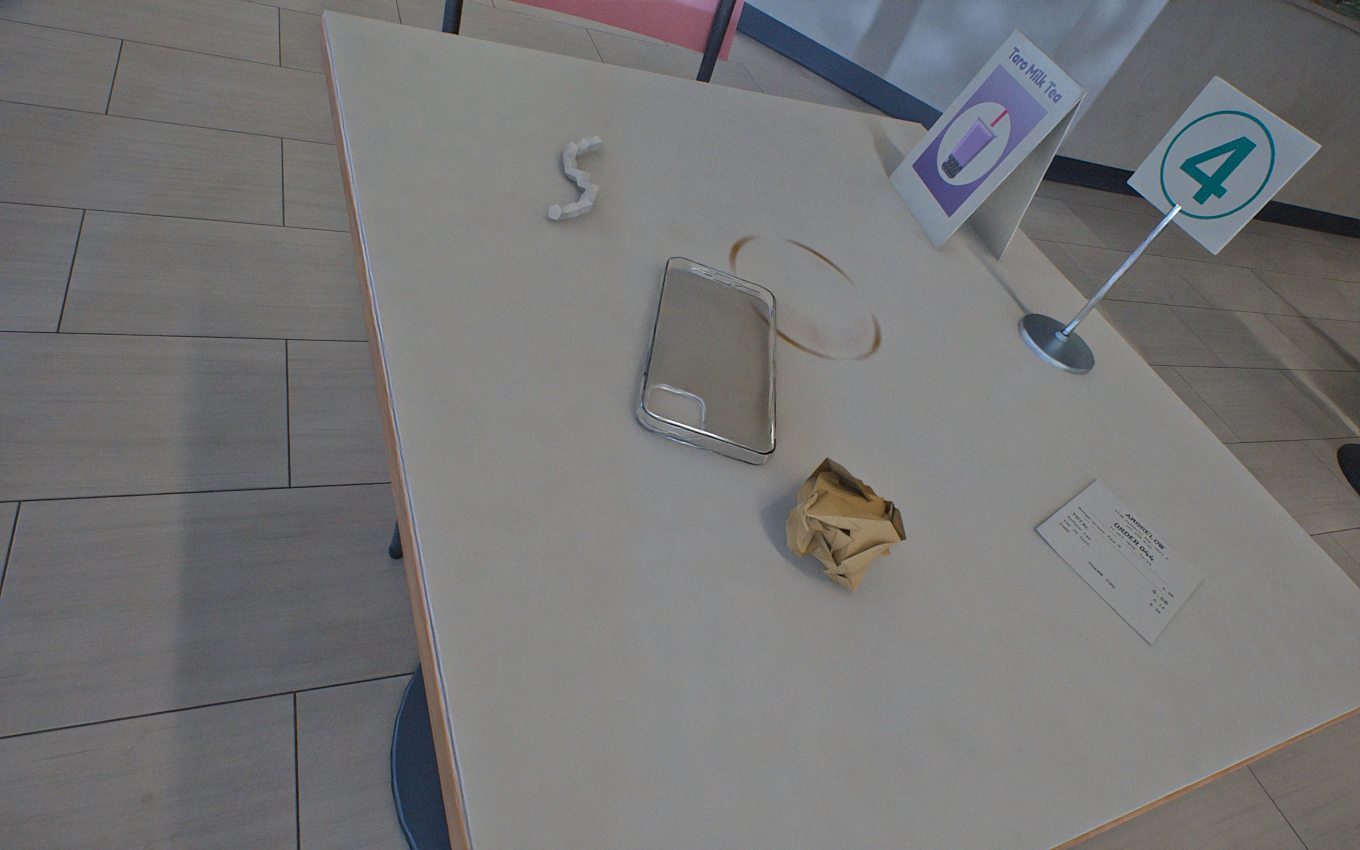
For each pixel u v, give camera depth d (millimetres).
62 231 1301
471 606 304
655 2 1064
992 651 382
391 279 410
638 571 341
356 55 548
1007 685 371
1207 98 512
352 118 495
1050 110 599
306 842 859
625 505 363
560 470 364
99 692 885
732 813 285
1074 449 529
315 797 890
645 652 317
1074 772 351
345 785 908
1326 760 1504
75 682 883
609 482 369
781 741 311
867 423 469
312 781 899
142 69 1661
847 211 653
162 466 1089
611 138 596
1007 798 330
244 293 1347
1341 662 473
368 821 892
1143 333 2535
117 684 896
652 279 491
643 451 390
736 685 321
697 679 317
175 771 861
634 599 331
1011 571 425
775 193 629
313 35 1993
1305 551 544
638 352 439
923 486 447
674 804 280
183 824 832
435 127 521
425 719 971
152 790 842
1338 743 1548
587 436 384
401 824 895
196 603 984
